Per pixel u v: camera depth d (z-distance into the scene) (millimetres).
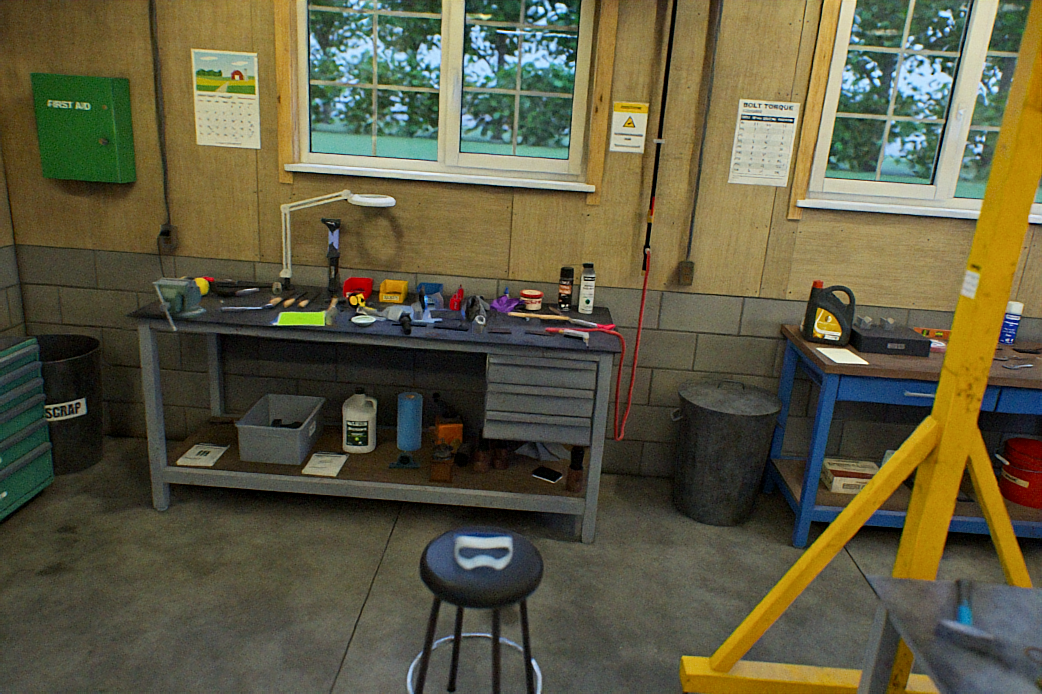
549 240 3608
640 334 3729
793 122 3410
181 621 2639
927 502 2077
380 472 3374
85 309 3796
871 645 1952
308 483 3255
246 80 3443
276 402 3707
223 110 3485
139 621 2625
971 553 3427
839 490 3476
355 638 2615
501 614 2791
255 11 3358
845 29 3339
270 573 2938
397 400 3878
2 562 2893
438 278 3683
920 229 3530
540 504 3244
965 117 3381
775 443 3774
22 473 3173
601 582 3025
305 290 3607
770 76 3358
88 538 3083
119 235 3678
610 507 3614
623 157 3483
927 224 3522
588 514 3245
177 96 3477
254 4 3349
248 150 3536
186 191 3603
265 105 3474
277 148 3529
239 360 3846
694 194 3497
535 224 3588
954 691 1553
